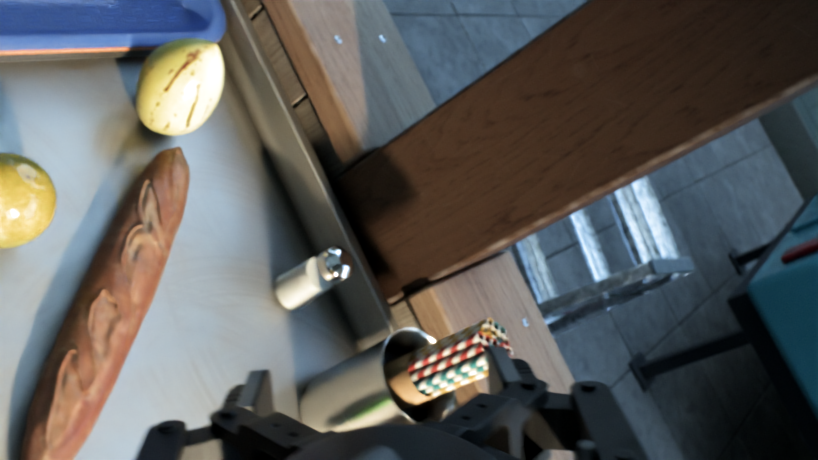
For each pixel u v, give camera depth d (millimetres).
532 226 701
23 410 563
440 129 735
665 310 3415
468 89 710
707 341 2873
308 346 767
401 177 773
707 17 580
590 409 237
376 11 902
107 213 674
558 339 2750
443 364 638
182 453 239
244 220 776
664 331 3328
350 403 679
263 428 231
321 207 803
